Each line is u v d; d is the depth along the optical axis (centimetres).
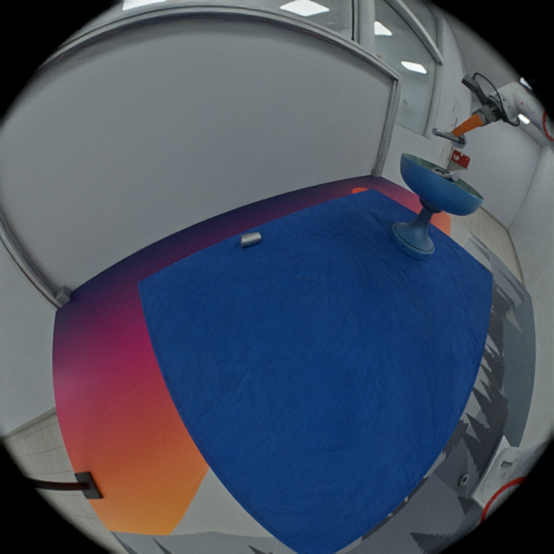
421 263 43.8
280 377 26.8
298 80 36.4
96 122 18.1
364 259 43.9
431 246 43.8
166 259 43.4
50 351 40.4
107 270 41.0
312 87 40.0
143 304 34.5
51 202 20.2
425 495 9.8
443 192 26.7
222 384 25.8
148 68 16.3
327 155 65.2
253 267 41.5
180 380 25.5
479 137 216.2
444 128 141.5
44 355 37.8
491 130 164.8
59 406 15.8
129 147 27.7
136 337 29.7
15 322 22.3
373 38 30.8
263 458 18.7
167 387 24.5
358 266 42.3
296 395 25.0
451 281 39.7
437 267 43.1
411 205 69.0
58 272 29.7
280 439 20.6
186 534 7.4
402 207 65.9
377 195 71.2
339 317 33.7
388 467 15.9
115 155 26.6
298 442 20.3
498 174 223.7
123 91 17.2
